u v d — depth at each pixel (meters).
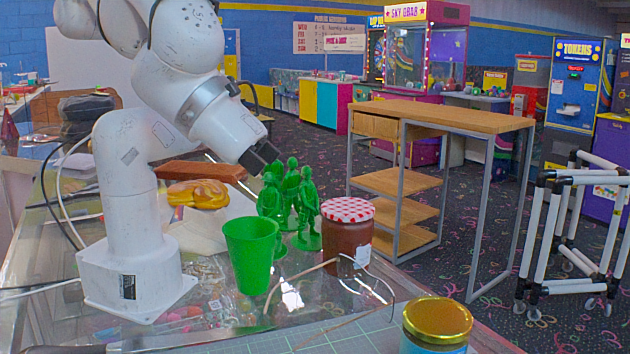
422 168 4.694
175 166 1.185
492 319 1.988
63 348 0.445
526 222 3.170
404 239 2.775
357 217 0.611
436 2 4.205
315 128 7.048
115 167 0.504
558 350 1.719
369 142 5.575
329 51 10.607
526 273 1.933
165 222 0.840
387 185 2.625
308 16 10.075
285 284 2.348
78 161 1.225
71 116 1.576
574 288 1.895
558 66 3.234
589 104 3.038
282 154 5.294
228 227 0.609
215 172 1.130
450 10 4.326
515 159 4.290
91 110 1.615
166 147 0.553
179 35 0.365
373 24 5.482
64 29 0.518
